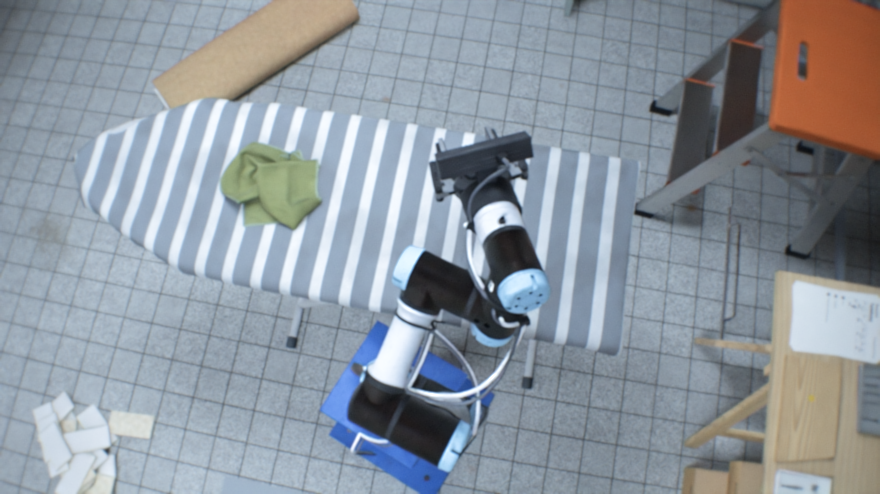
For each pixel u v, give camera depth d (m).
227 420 2.130
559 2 2.555
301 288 1.318
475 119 2.417
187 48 2.527
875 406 1.379
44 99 2.480
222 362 2.183
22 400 2.153
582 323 1.286
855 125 1.557
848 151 1.573
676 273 2.243
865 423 1.369
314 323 2.217
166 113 1.432
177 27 2.556
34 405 2.148
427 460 0.956
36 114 2.462
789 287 1.461
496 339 0.920
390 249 1.339
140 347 2.201
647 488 2.049
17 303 2.251
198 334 2.211
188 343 2.202
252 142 1.401
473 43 2.507
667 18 2.529
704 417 2.106
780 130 1.582
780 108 1.572
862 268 2.235
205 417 2.133
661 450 2.081
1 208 2.354
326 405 1.377
